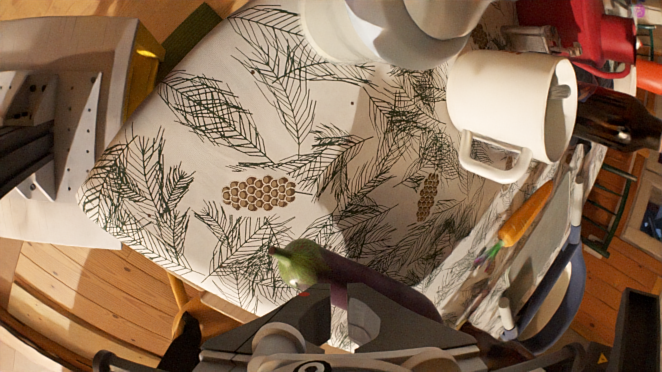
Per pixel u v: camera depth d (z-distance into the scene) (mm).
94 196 129
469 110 201
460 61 206
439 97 220
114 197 134
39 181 247
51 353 673
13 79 212
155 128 135
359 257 241
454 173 261
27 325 647
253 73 149
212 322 546
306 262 169
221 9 715
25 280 629
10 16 357
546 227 459
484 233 330
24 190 259
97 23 266
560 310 670
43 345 663
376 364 54
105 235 373
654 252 712
